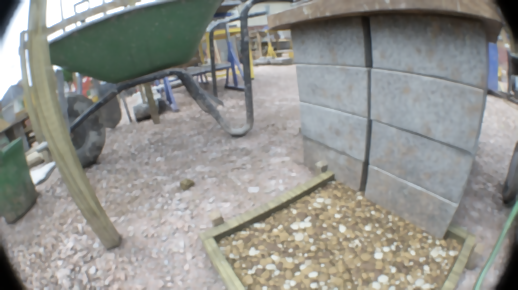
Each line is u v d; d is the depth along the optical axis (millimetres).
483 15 112
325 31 409
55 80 1020
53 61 513
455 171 254
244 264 355
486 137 575
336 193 496
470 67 185
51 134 288
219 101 939
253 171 675
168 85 1602
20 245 344
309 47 468
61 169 315
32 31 197
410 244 311
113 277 334
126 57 676
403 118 322
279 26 479
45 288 240
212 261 349
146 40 675
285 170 652
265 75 2714
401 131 337
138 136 1218
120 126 1543
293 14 413
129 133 1312
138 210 555
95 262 370
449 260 243
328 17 357
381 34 304
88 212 366
